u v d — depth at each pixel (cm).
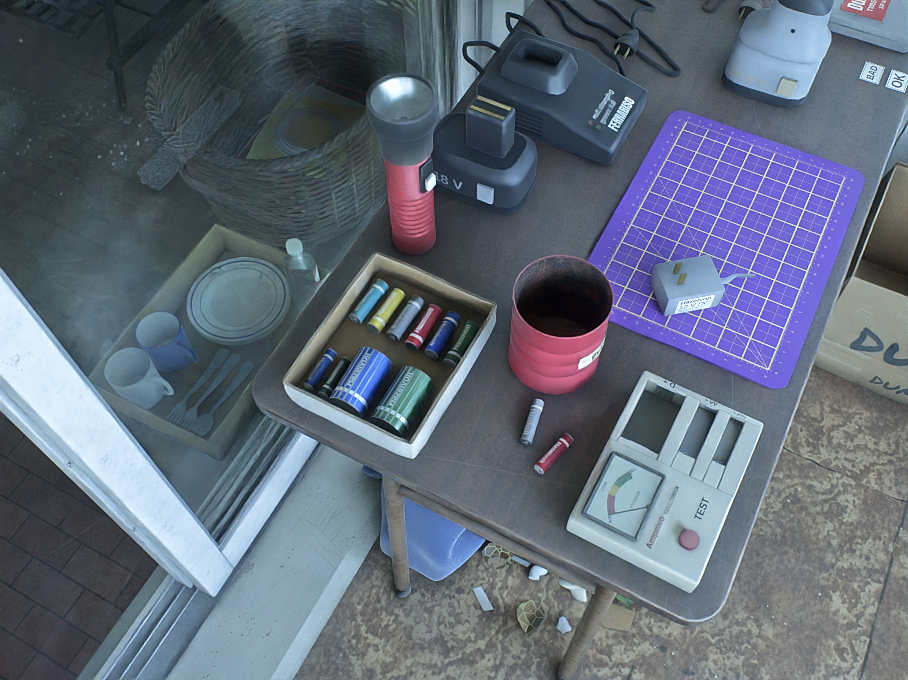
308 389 79.1
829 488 149.9
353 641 137.7
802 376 79.9
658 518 69.9
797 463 152.4
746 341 81.6
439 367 80.5
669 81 100.5
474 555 144.7
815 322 82.9
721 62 102.0
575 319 82.4
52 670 136.1
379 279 84.3
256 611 139.2
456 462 75.9
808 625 137.9
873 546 144.5
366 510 147.9
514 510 73.5
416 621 139.2
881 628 137.5
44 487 152.2
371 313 83.8
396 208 82.2
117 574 143.9
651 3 107.8
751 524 72.6
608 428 77.4
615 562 71.1
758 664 135.0
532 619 138.9
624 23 105.5
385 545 142.3
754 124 96.7
